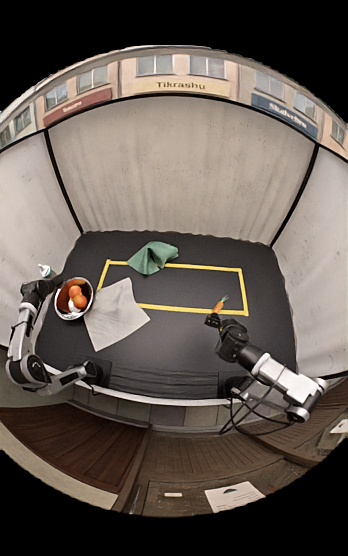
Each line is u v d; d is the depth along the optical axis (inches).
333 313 15.04
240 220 33.98
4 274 15.95
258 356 10.35
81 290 30.40
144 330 27.03
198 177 26.30
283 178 21.23
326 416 11.72
